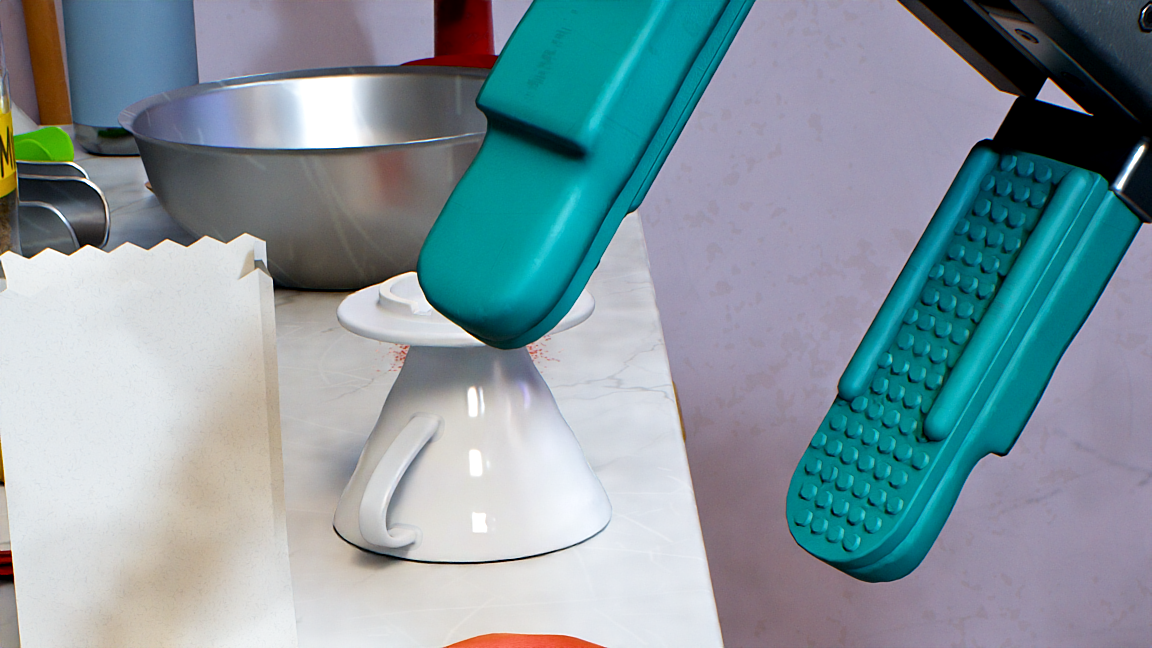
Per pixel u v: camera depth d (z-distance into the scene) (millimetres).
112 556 800
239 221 1242
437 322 900
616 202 386
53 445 787
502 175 395
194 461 793
